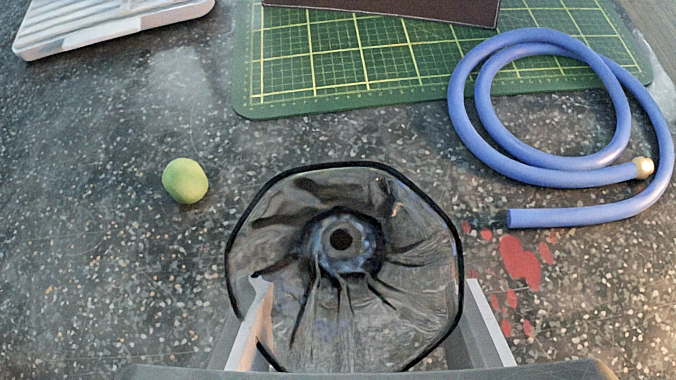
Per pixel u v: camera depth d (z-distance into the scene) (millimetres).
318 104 500
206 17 592
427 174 455
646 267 394
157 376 92
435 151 468
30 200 459
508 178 449
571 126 479
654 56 535
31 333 382
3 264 420
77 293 403
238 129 492
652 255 400
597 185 433
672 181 440
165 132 495
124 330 385
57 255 424
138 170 471
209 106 510
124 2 558
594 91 504
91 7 617
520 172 436
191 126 497
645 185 439
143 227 437
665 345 355
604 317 374
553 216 410
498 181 448
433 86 508
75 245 429
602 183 431
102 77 547
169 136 492
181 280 409
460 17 549
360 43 546
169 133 494
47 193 462
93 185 464
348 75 520
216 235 430
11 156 492
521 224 412
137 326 387
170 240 429
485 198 439
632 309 375
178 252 423
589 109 491
